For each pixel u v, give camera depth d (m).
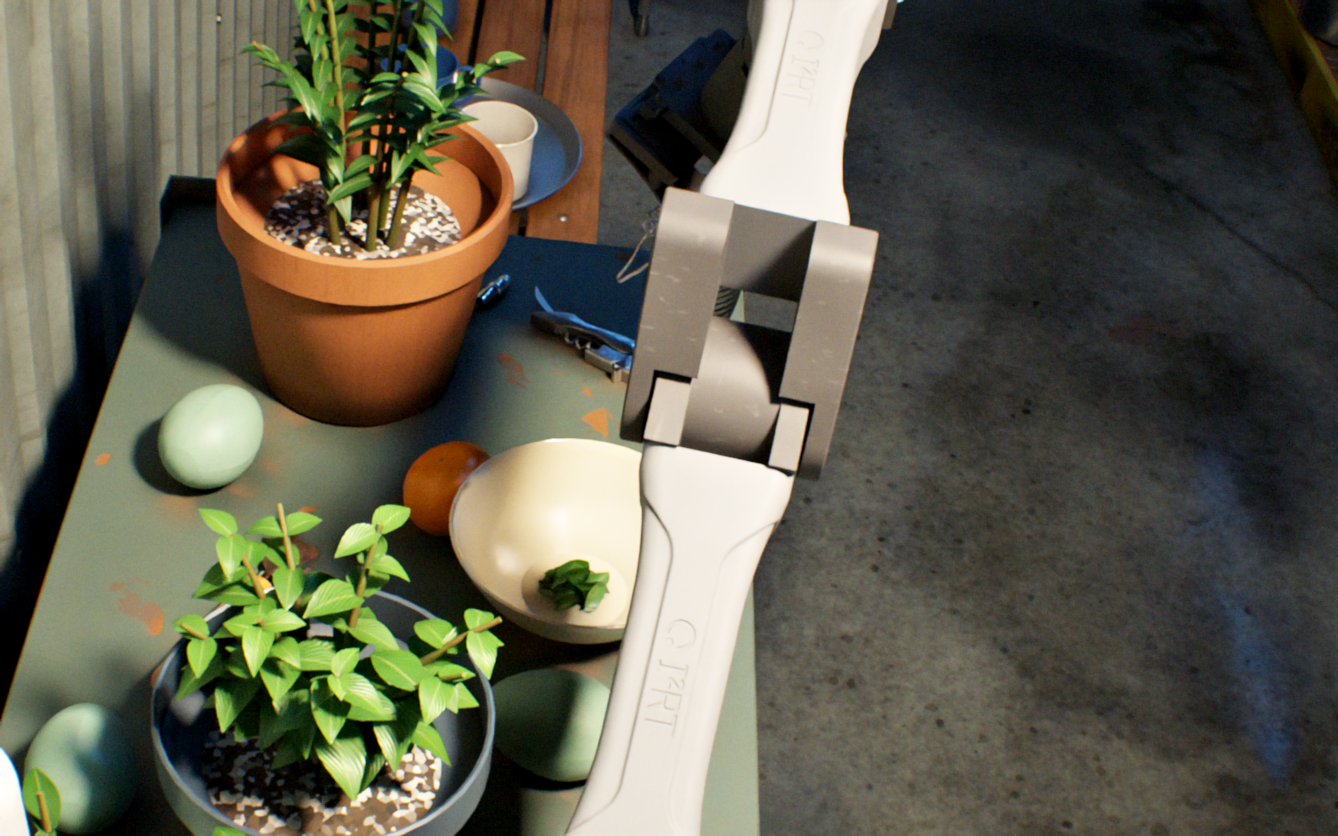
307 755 0.819
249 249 1.093
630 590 1.106
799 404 0.811
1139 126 3.253
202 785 0.872
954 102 3.219
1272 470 2.594
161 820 0.954
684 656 0.792
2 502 1.188
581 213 2.062
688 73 1.067
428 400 1.206
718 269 0.783
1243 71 3.473
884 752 2.133
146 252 1.608
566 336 1.272
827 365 0.796
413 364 1.161
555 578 1.093
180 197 1.349
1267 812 2.124
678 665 0.791
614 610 1.095
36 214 1.234
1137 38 3.505
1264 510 2.528
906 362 2.665
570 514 1.128
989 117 3.198
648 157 1.051
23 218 1.157
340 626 0.856
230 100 1.927
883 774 2.108
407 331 1.132
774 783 2.081
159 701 0.864
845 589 2.319
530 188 2.083
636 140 1.048
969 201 2.993
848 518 2.413
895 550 2.381
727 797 1.015
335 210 1.126
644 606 0.799
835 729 2.150
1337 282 2.978
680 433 0.809
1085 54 3.423
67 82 1.269
